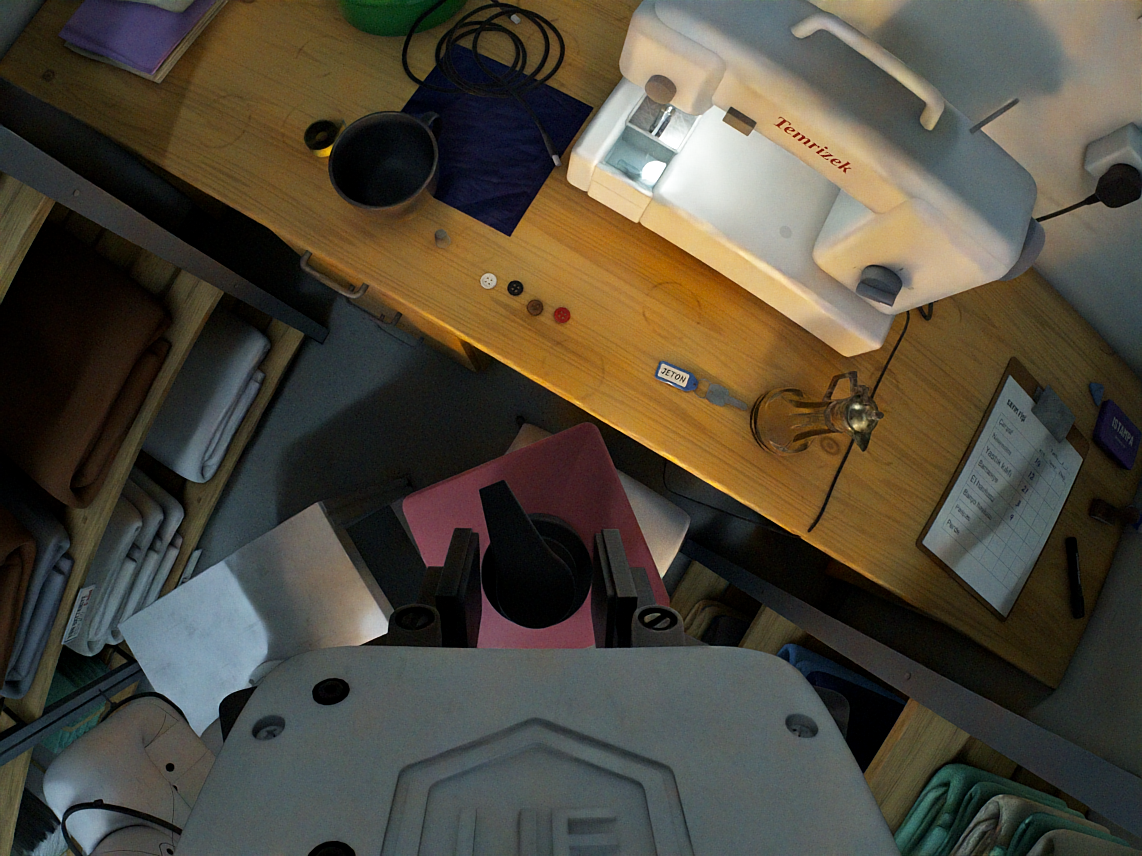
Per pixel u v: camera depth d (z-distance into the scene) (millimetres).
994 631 679
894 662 557
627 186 562
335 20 611
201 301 814
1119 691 592
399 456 1348
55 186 423
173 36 560
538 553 147
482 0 631
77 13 545
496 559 147
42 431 687
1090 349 712
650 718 81
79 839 289
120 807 304
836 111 377
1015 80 472
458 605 135
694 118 563
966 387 682
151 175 1044
